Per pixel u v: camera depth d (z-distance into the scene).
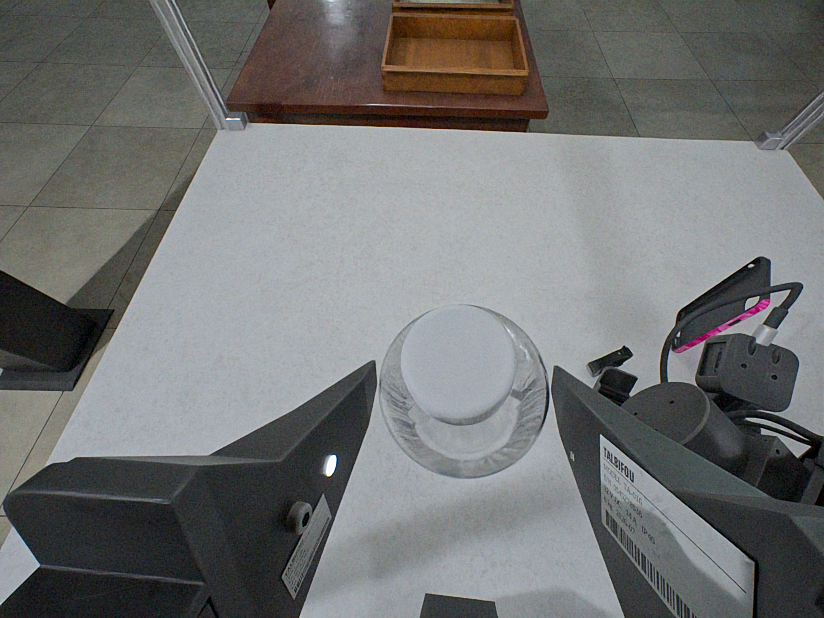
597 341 0.531
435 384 0.086
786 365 0.252
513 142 0.757
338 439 0.097
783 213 0.662
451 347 0.089
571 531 0.413
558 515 0.421
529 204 0.668
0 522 1.037
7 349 1.056
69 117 1.971
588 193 0.684
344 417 0.099
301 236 0.626
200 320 0.544
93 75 2.178
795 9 2.669
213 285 0.575
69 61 2.251
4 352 1.065
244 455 0.074
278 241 0.620
